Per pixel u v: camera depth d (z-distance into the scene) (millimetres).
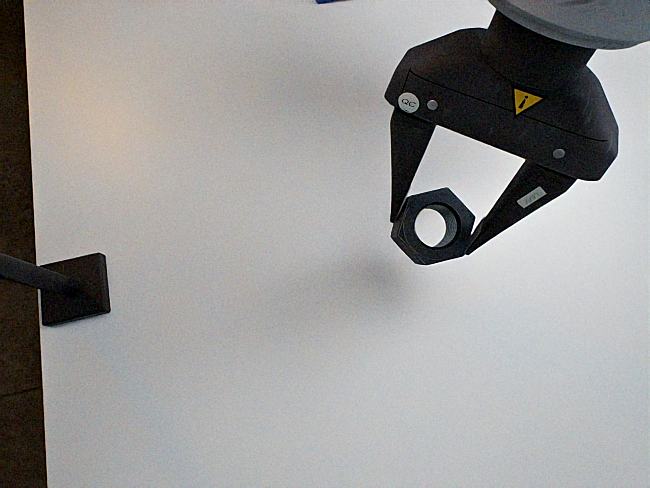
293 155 459
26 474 1102
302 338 405
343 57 494
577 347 402
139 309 414
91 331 408
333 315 411
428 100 237
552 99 210
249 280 421
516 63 201
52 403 390
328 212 441
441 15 510
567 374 395
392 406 388
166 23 509
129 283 421
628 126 467
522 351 401
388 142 463
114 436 382
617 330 406
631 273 421
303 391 392
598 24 160
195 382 395
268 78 487
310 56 495
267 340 405
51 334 408
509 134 232
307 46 499
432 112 241
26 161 1353
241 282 421
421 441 380
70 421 386
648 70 487
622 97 477
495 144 240
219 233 435
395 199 319
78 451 379
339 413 387
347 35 503
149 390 393
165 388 393
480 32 232
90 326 409
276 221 438
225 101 479
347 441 380
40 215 442
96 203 445
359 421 385
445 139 464
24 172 1342
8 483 1096
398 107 249
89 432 383
